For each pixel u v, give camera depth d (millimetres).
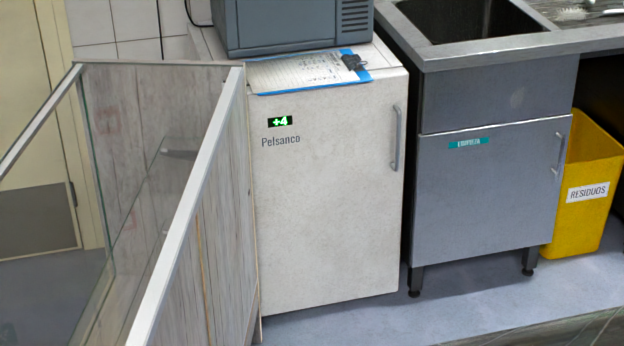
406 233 2692
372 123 2415
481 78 2399
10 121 2738
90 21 2640
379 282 2740
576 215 2903
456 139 2484
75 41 2660
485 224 2689
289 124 2342
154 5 2669
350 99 2354
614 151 2887
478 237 2710
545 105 2510
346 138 2417
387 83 2359
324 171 2456
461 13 2786
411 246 2672
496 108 2467
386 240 2656
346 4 2437
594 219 2939
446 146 2487
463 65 2355
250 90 2271
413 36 2455
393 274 2739
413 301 2812
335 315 2755
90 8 2619
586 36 2447
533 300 2813
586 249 3015
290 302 2681
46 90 2717
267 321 2733
